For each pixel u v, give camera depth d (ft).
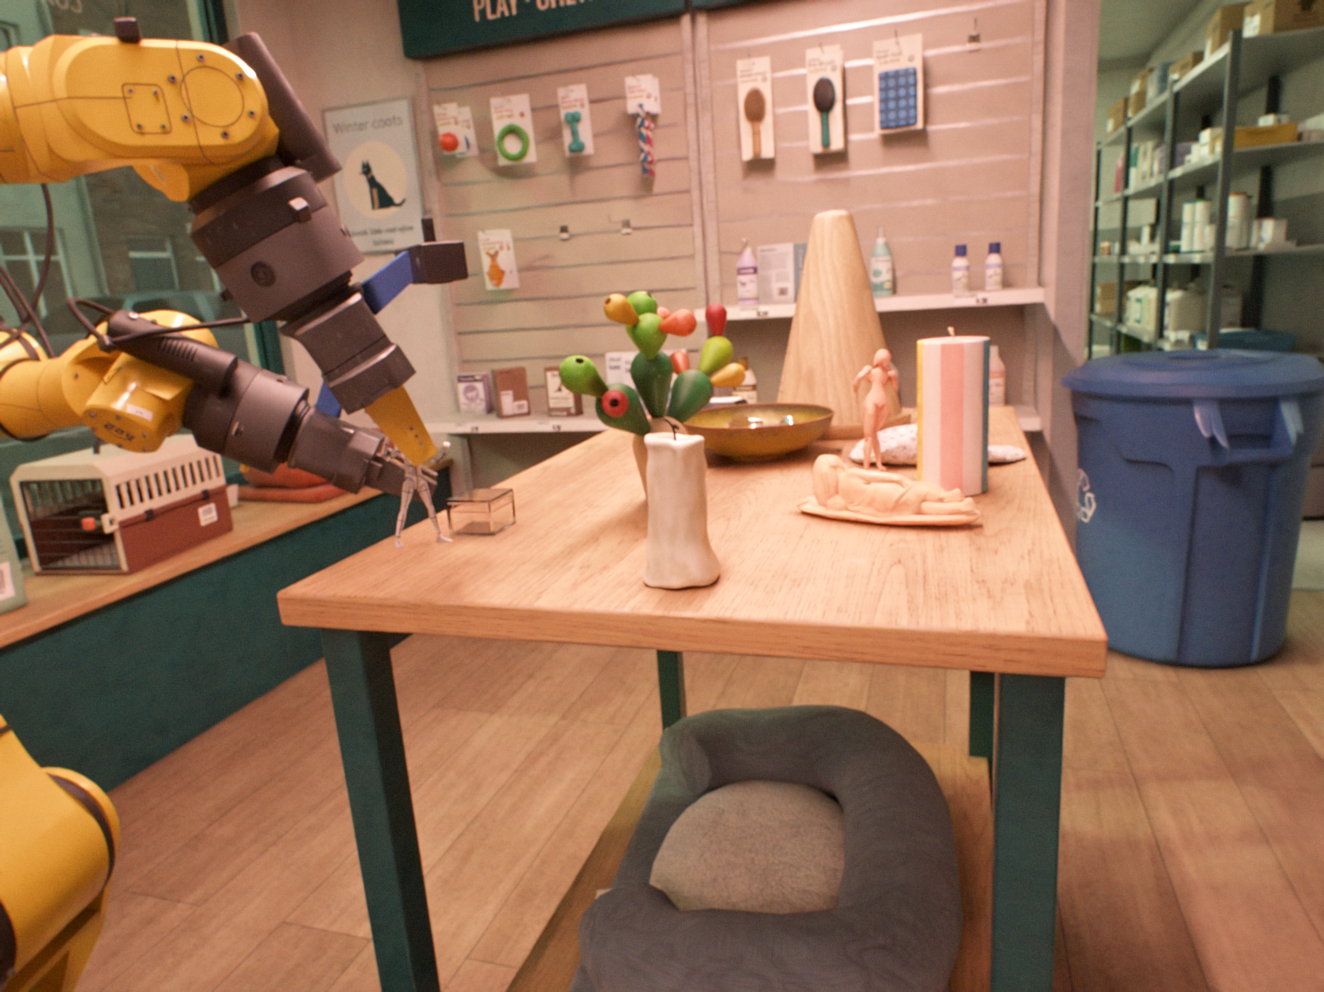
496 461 10.633
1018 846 1.983
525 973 3.526
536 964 3.569
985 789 4.528
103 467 6.668
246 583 7.781
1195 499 6.846
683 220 9.239
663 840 4.088
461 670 8.203
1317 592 8.579
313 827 5.896
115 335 2.390
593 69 9.147
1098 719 6.542
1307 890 4.686
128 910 5.201
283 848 5.690
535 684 7.799
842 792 3.984
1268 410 6.528
